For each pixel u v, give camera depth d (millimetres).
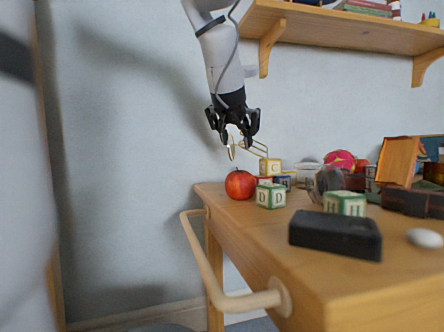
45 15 550
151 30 616
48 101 568
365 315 157
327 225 228
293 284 184
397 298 165
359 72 815
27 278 96
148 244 670
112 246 643
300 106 763
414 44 762
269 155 749
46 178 104
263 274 302
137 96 623
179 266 702
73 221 610
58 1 554
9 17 91
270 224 302
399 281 171
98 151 610
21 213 92
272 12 557
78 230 615
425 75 902
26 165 94
